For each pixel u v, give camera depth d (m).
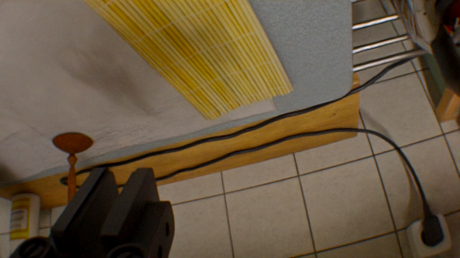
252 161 0.702
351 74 0.449
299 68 0.419
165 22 0.313
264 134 0.608
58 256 0.097
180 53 0.351
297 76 0.433
